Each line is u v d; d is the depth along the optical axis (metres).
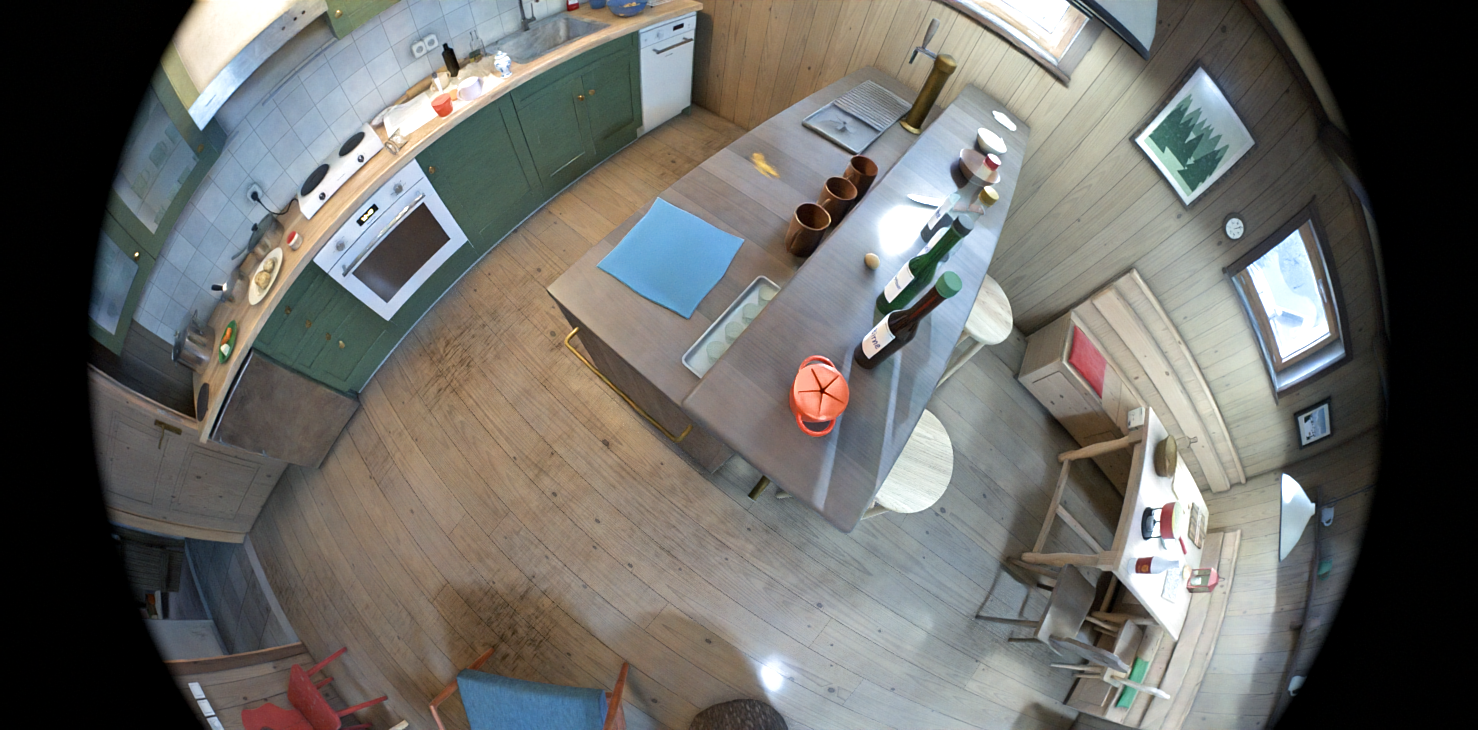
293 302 0.856
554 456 1.579
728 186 1.074
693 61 2.044
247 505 0.907
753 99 2.212
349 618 1.032
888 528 1.649
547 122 1.573
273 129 0.577
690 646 1.363
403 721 0.861
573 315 0.880
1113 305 1.466
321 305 1.009
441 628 1.179
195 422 0.492
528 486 1.513
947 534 1.664
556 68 1.355
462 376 1.633
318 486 1.248
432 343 1.662
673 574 1.474
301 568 1.027
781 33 1.688
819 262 0.764
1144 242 1.154
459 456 1.500
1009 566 1.624
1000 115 1.204
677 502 1.587
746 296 0.943
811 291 0.736
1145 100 0.727
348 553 1.176
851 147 1.223
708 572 1.495
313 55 0.542
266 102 0.429
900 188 0.891
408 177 1.079
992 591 1.567
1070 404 1.754
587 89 1.606
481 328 1.732
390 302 1.352
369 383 1.521
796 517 1.625
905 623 1.483
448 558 1.320
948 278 0.440
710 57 2.095
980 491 1.763
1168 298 1.187
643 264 0.941
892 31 1.337
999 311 1.267
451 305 1.750
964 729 1.241
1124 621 1.115
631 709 1.206
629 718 1.185
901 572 1.577
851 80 1.437
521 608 1.309
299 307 0.892
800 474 0.611
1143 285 1.256
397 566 1.237
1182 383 1.315
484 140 1.338
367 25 0.680
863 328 0.723
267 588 0.849
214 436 0.524
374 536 1.257
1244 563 0.680
